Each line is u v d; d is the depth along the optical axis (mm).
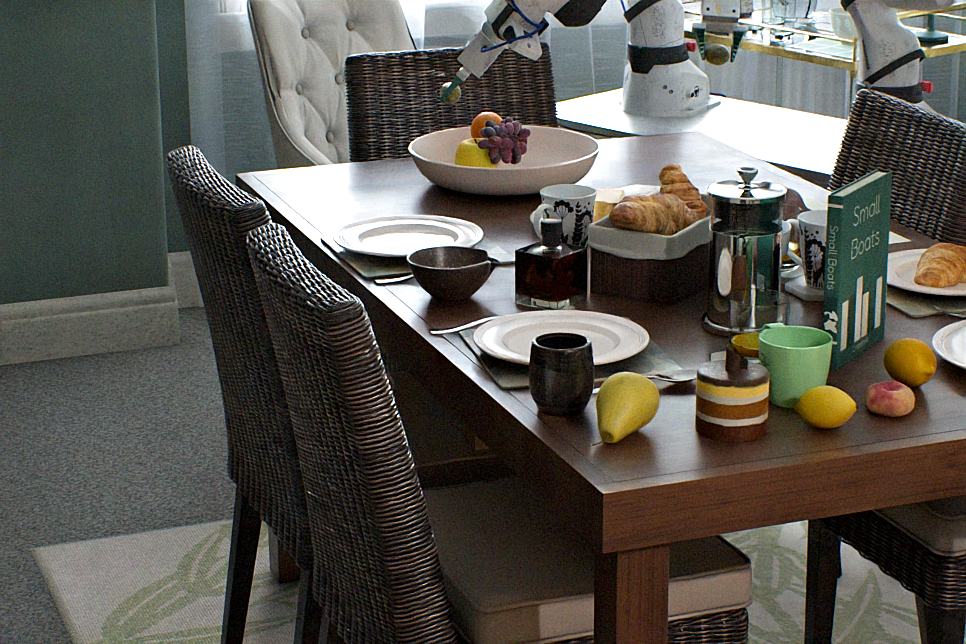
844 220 2759
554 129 3869
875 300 2894
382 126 4108
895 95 4030
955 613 3100
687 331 2976
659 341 2935
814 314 3045
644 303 3099
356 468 2686
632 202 3087
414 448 3295
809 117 4440
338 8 5091
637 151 3991
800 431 2605
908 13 4845
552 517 3042
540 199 3663
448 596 2866
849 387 2753
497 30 3730
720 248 2926
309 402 2798
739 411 2559
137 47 5152
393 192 3715
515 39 3702
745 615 2910
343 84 5097
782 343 2732
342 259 3321
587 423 2636
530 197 3676
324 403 2722
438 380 2920
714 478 2470
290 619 3872
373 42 5143
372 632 2855
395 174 3837
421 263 3159
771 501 2506
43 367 5214
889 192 2876
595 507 2449
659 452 2542
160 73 5487
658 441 2577
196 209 3196
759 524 2509
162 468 4583
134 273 5306
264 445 3305
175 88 5512
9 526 4291
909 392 2649
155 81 5191
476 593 2809
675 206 3179
